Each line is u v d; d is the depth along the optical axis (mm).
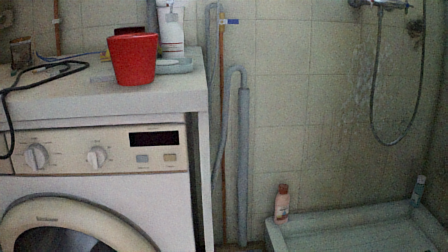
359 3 1039
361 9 1116
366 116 1278
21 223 583
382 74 1219
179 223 673
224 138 1157
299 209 1408
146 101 545
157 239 683
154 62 586
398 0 1045
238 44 1121
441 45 1198
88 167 600
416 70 1228
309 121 1258
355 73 1206
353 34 1148
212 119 1212
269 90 1195
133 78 566
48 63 900
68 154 586
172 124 590
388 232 1363
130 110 548
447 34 1160
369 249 1269
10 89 546
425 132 1344
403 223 1413
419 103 1286
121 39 530
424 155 1390
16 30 996
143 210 652
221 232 1408
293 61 1164
